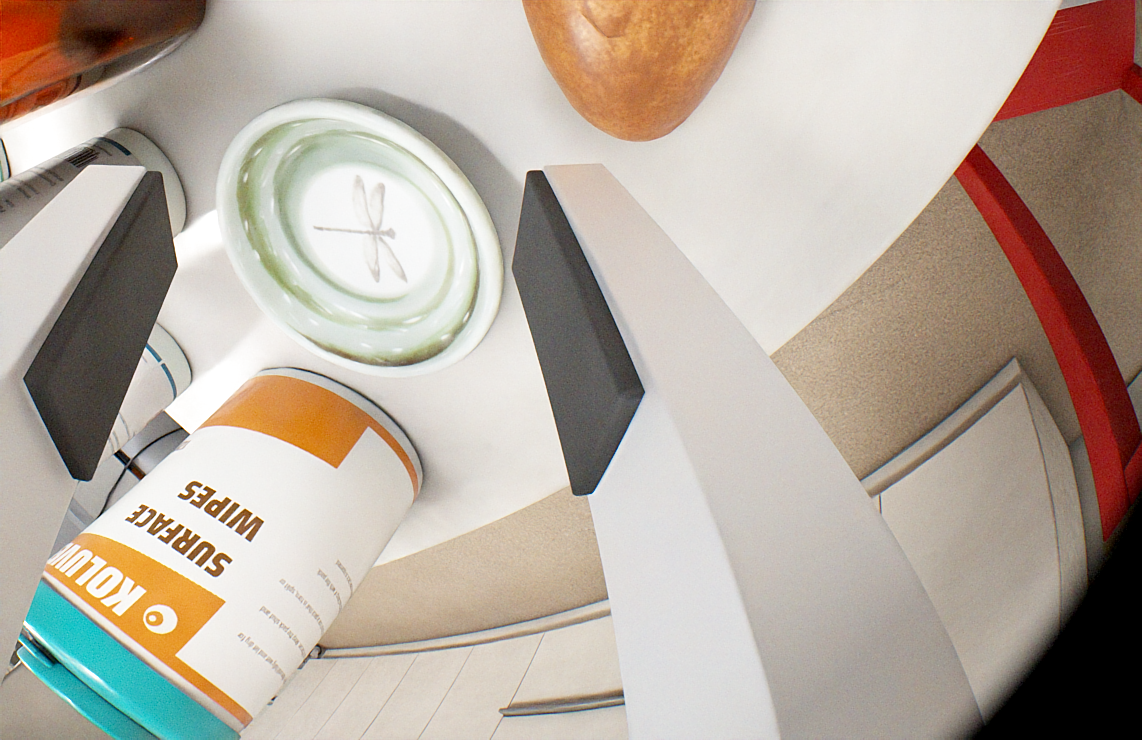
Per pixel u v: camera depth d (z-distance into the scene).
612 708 0.695
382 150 0.172
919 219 0.587
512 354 0.180
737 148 0.124
